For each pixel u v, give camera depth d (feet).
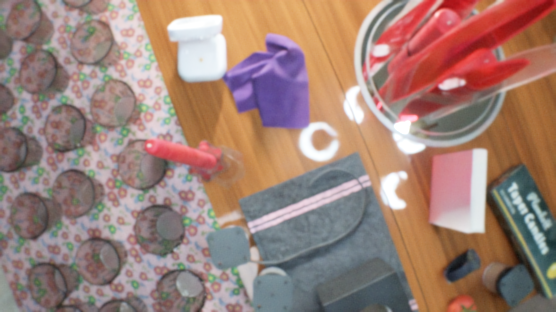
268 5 2.770
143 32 2.759
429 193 2.732
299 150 2.738
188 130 2.741
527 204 2.550
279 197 2.714
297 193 2.715
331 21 2.769
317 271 2.698
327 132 2.742
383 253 2.703
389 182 2.734
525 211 2.548
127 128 2.737
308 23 2.766
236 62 2.756
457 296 2.638
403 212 2.727
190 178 2.727
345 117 2.746
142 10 2.768
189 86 2.750
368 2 2.775
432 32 2.279
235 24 2.765
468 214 2.134
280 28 2.765
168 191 2.724
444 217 2.467
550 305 5.090
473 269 2.518
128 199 2.721
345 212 2.711
